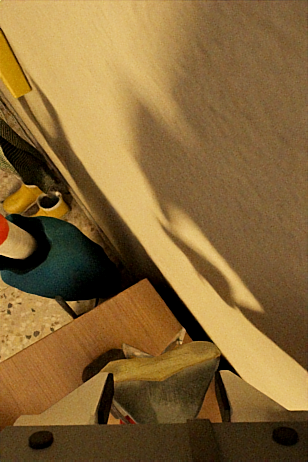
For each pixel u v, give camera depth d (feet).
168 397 0.535
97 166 1.051
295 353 0.485
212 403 1.325
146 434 0.371
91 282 1.967
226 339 0.979
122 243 2.441
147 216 0.835
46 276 1.393
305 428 0.373
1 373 1.316
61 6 0.424
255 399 0.482
